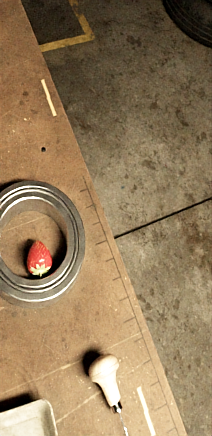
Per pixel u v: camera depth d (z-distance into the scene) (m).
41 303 0.488
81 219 0.535
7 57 0.695
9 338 0.492
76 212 0.538
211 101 1.905
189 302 1.454
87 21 2.069
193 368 1.351
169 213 1.610
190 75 1.968
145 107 1.843
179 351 1.373
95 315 0.513
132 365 0.490
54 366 0.482
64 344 0.494
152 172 1.689
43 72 0.687
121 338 0.503
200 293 1.473
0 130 0.626
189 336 1.399
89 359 0.489
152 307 1.435
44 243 0.550
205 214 1.623
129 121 1.798
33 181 0.553
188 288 1.477
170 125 1.811
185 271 1.506
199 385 1.327
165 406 0.471
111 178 1.657
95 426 0.456
